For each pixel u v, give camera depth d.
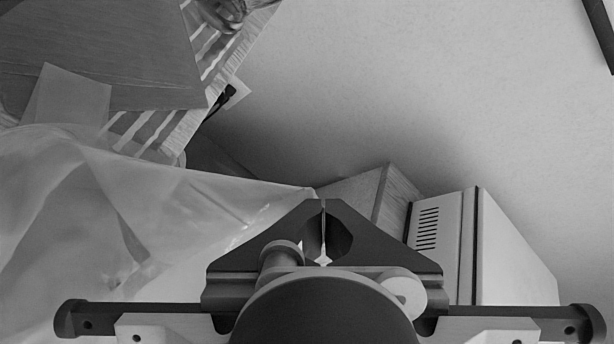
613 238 0.881
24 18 0.260
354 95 0.763
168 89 0.329
